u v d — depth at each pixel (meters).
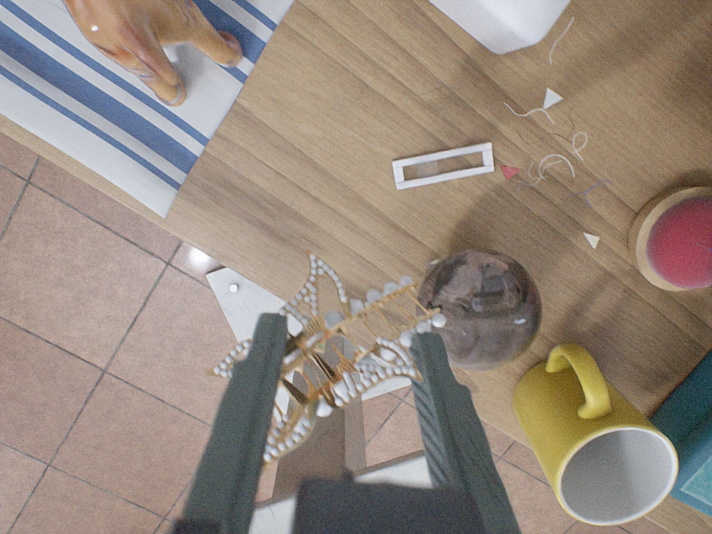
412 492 0.084
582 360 0.321
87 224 1.096
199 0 0.305
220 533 0.103
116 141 0.330
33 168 1.053
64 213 1.086
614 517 0.334
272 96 0.326
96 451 1.288
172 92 0.299
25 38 0.308
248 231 0.354
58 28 0.307
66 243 1.108
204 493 0.114
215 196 0.345
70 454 1.287
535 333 0.295
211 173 0.340
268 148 0.336
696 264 0.328
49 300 1.149
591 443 0.394
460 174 0.342
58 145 0.329
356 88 0.326
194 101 0.324
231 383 0.150
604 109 0.337
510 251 0.367
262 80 0.322
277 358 0.166
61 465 1.297
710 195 0.340
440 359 0.181
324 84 0.325
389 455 1.331
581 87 0.332
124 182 0.339
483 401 0.409
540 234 0.364
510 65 0.326
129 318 1.172
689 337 0.397
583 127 0.341
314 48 0.317
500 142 0.341
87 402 1.240
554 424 0.336
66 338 1.182
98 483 1.320
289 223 0.354
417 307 0.312
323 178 0.344
